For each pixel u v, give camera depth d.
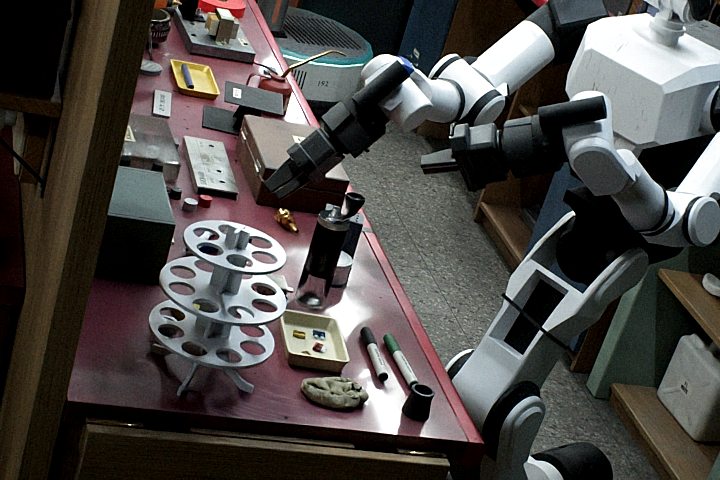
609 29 2.473
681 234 2.194
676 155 2.444
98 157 1.662
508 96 2.527
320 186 2.528
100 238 1.713
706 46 2.480
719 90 2.361
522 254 4.662
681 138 2.400
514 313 2.667
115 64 1.613
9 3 1.870
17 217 2.242
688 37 2.504
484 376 2.623
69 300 1.744
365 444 1.954
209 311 1.924
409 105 2.262
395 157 5.370
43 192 2.008
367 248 2.481
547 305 2.648
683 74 2.368
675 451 3.799
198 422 1.873
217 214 2.435
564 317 2.572
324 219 2.158
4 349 2.225
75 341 1.773
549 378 4.106
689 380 3.906
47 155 2.001
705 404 3.832
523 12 5.514
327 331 2.161
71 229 1.699
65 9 1.891
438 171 2.147
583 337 4.135
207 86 2.979
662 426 3.905
